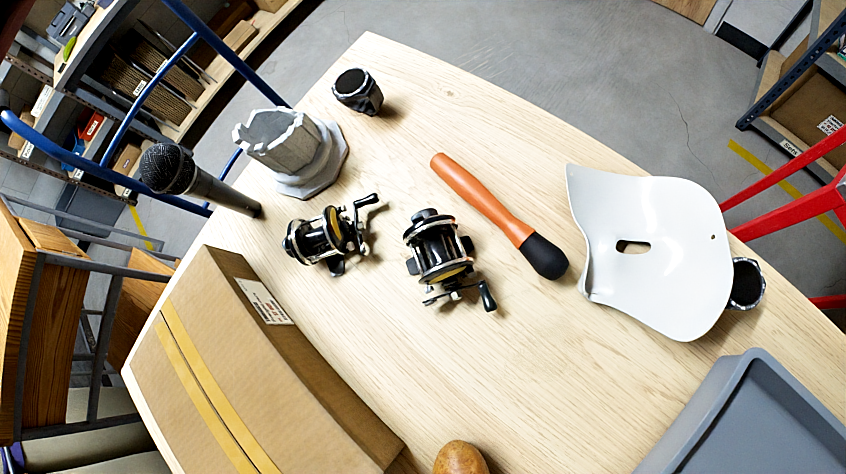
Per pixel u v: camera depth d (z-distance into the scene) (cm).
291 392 26.1
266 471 24.7
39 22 97.9
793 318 21.4
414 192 35.3
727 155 100.4
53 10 100.7
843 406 16.9
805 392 15.8
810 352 19.9
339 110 41.1
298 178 36.1
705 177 101.5
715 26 107.9
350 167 38.2
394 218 35.1
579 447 24.8
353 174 37.9
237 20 172.5
